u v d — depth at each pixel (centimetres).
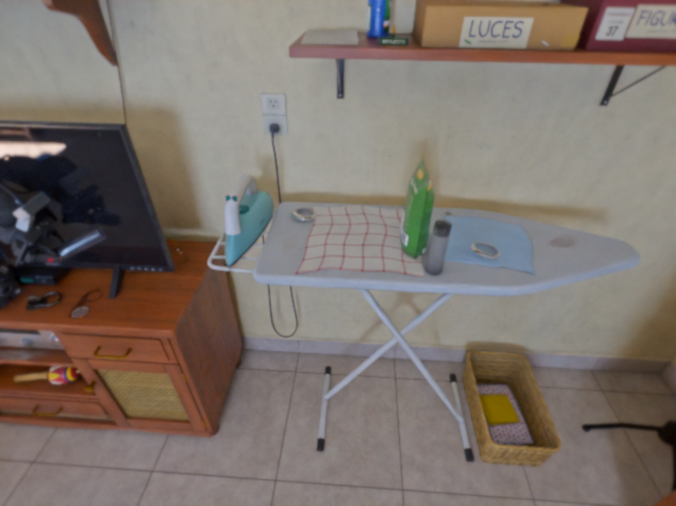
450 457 136.0
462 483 129.1
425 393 156.6
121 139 84.4
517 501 124.8
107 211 96.9
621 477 131.1
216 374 133.5
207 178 120.4
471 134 106.3
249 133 110.3
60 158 88.4
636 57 70.5
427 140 108.2
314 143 110.9
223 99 104.7
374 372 164.5
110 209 96.5
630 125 102.0
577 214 119.8
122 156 87.0
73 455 135.2
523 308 146.9
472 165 111.9
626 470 133.0
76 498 124.2
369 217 105.7
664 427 123.5
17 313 101.8
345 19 91.1
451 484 128.8
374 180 117.1
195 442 139.3
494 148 108.3
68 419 136.7
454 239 97.2
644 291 137.6
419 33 76.9
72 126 83.3
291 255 91.3
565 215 120.3
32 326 99.6
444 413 149.5
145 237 101.5
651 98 97.5
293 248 93.6
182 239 136.6
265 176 118.6
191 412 125.3
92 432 142.0
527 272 87.0
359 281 84.4
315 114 105.6
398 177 115.9
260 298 152.9
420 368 124.9
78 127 83.4
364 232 99.6
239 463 133.5
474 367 158.4
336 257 90.7
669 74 93.9
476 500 124.9
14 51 100.5
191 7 91.6
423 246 88.6
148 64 100.3
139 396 123.3
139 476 129.8
